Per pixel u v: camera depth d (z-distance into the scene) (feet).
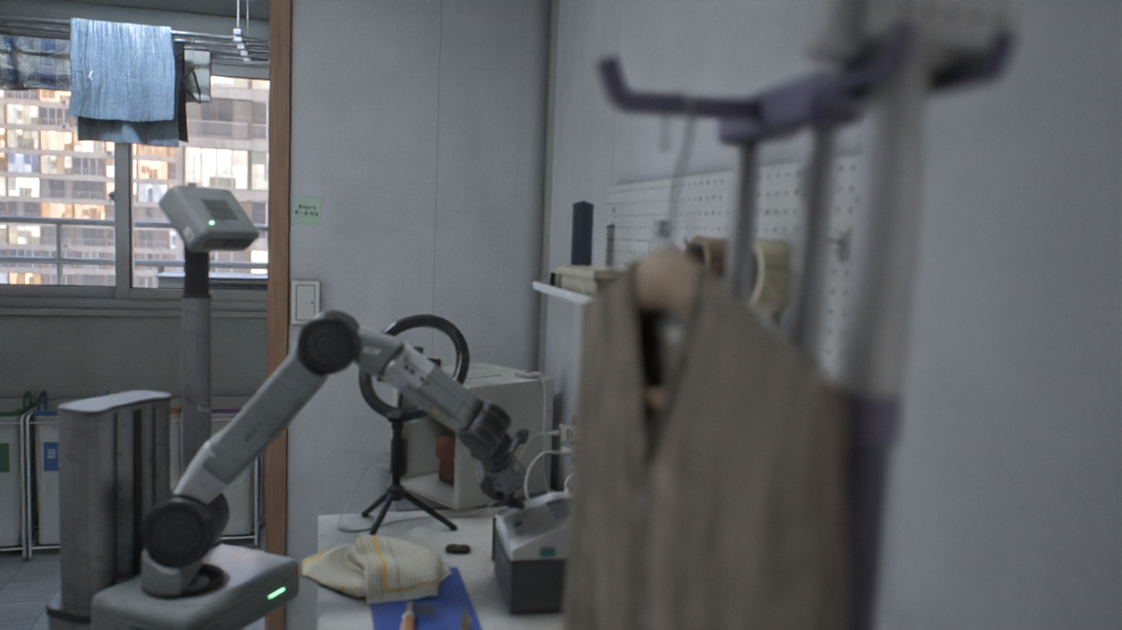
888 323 1.466
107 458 4.760
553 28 8.056
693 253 4.407
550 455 7.546
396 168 7.965
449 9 7.946
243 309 13.105
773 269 3.645
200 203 5.127
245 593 4.868
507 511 5.612
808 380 1.250
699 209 4.753
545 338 8.191
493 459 5.065
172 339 12.810
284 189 7.695
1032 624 2.596
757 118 1.910
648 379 2.162
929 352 3.049
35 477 12.516
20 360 12.313
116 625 4.626
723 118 1.900
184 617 4.493
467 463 6.925
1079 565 2.440
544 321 8.236
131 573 4.972
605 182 6.531
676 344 1.959
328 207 7.843
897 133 1.451
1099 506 2.380
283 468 7.936
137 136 9.624
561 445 7.609
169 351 12.816
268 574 5.077
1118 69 2.341
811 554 1.228
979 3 1.403
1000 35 1.354
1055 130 2.539
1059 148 2.524
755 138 1.989
